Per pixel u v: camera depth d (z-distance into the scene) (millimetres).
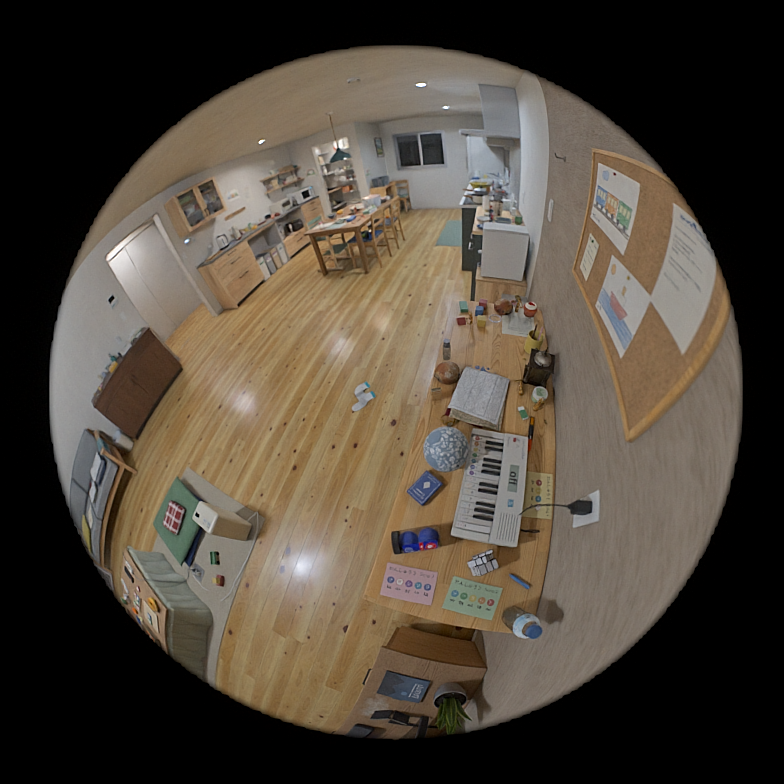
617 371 404
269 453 1706
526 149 1241
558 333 866
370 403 1844
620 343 394
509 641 498
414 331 2254
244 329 2849
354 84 952
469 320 1165
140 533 1319
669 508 184
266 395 2066
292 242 3988
